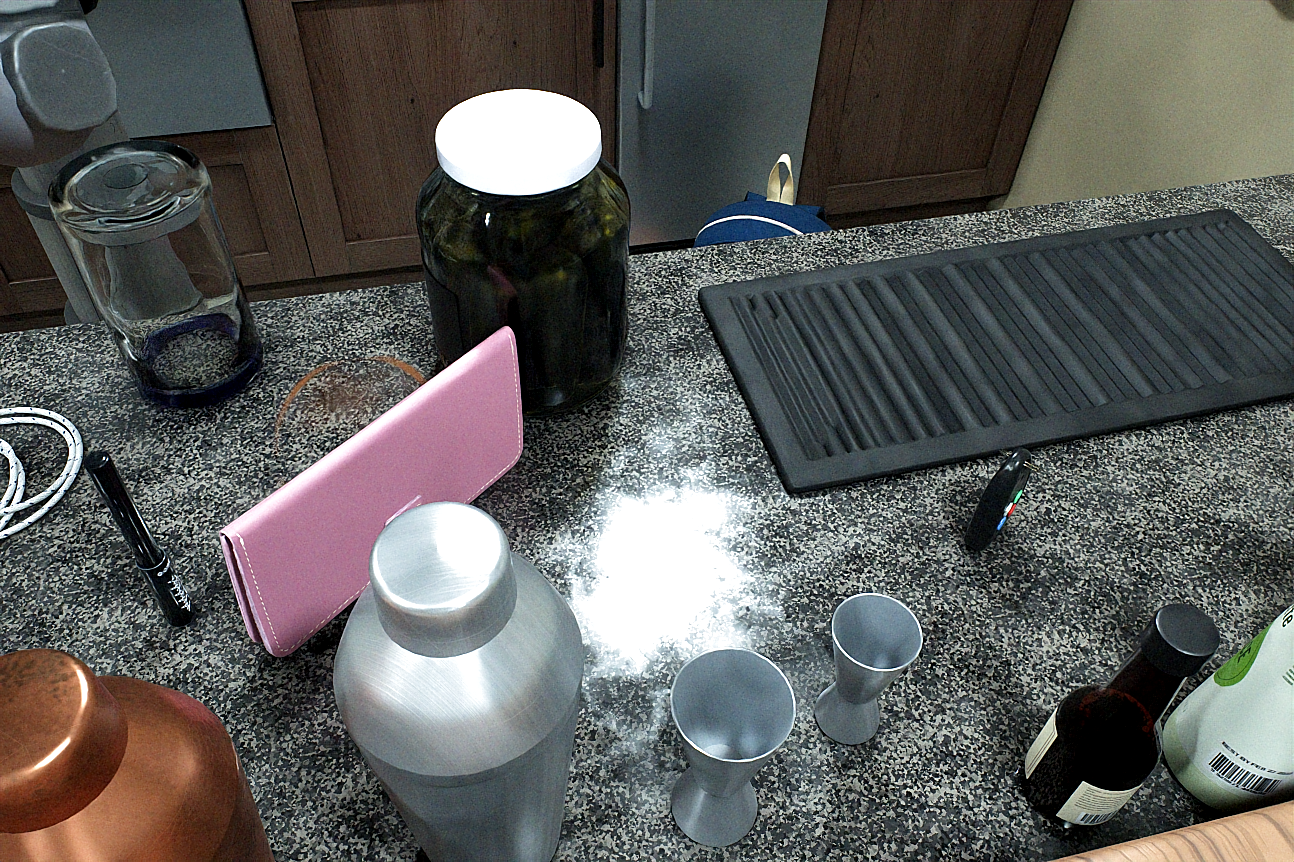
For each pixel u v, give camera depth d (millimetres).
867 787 506
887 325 733
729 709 463
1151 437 673
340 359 702
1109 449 665
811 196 2156
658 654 553
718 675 450
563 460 646
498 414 601
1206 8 1651
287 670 541
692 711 454
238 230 1911
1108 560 604
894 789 506
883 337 720
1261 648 454
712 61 1850
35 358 695
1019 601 583
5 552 587
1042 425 666
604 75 1848
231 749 342
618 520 615
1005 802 503
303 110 1764
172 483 625
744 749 471
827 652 557
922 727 529
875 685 476
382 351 709
